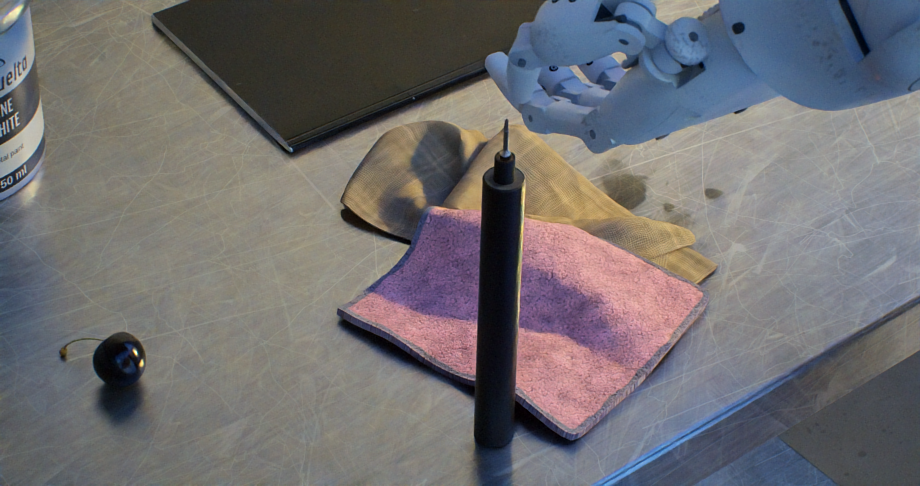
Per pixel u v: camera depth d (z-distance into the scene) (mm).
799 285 1353
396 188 1394
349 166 1419
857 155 1437
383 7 1521
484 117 1454
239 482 1237
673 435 1267
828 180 1419
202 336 1313
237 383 1288
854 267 1365
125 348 1269
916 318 1361
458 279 1335
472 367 1293
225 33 1498
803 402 1330
